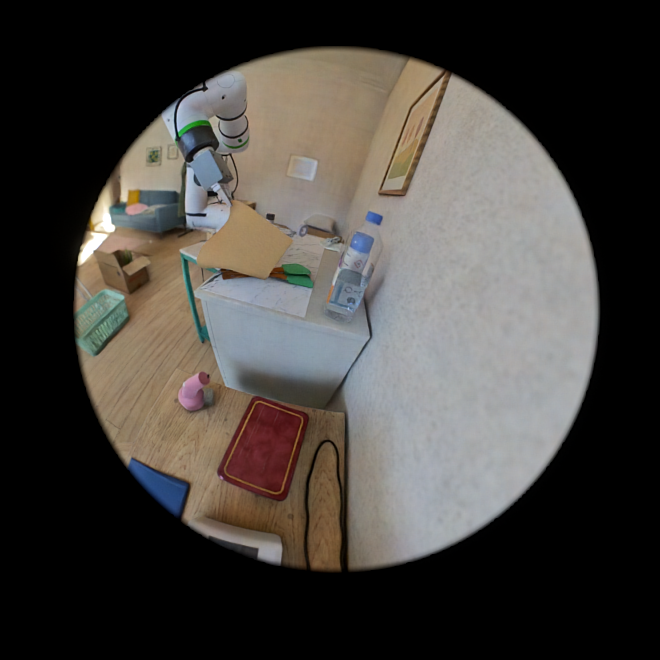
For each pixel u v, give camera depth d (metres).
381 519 0.172
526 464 0.064
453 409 0.163
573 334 0.064
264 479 0.234
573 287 0.068
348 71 1.280
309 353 0.504
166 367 0.940
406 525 0.129
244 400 0.405
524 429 0.080
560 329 0.076
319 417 0.436
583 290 0.059
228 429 0.332
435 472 0.144
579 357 0.056
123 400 0.614
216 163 0.290
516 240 0.126
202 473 0.231
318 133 2.025
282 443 0.303
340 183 2.522
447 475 0.127
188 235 2.636
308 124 1.929
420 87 0.421
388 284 0.458
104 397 0.537
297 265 0.602
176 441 0.254
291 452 0.293
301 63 1.176
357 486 0.282
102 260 0.940
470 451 0.119
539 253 0.100
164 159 1.926
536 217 0.100
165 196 2.147
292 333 0.458
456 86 0.194
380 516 0.178
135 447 0.190
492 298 0.153
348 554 0.175
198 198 0.638
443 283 0.244
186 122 0.198
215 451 0.280
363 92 1.572
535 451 0.063
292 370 0.561
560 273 0.080
